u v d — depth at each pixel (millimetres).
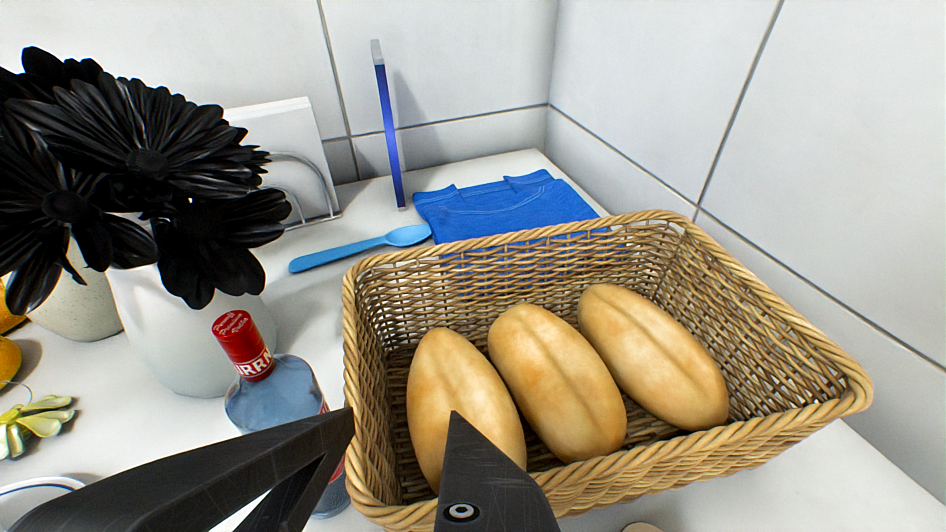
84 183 227
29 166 210
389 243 445
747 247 349
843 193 273
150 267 252
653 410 262
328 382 327
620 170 482
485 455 94
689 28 351
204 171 244
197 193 228
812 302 309
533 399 256
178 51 430
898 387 273
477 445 101
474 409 245
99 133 221
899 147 243
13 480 281
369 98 516
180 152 242
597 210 492
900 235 252
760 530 240
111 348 361
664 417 258
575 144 558
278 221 271
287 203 275
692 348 270
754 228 337
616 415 247
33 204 214
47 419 299
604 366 273
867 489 256
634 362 272
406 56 500
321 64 477
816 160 283
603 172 514
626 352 277
